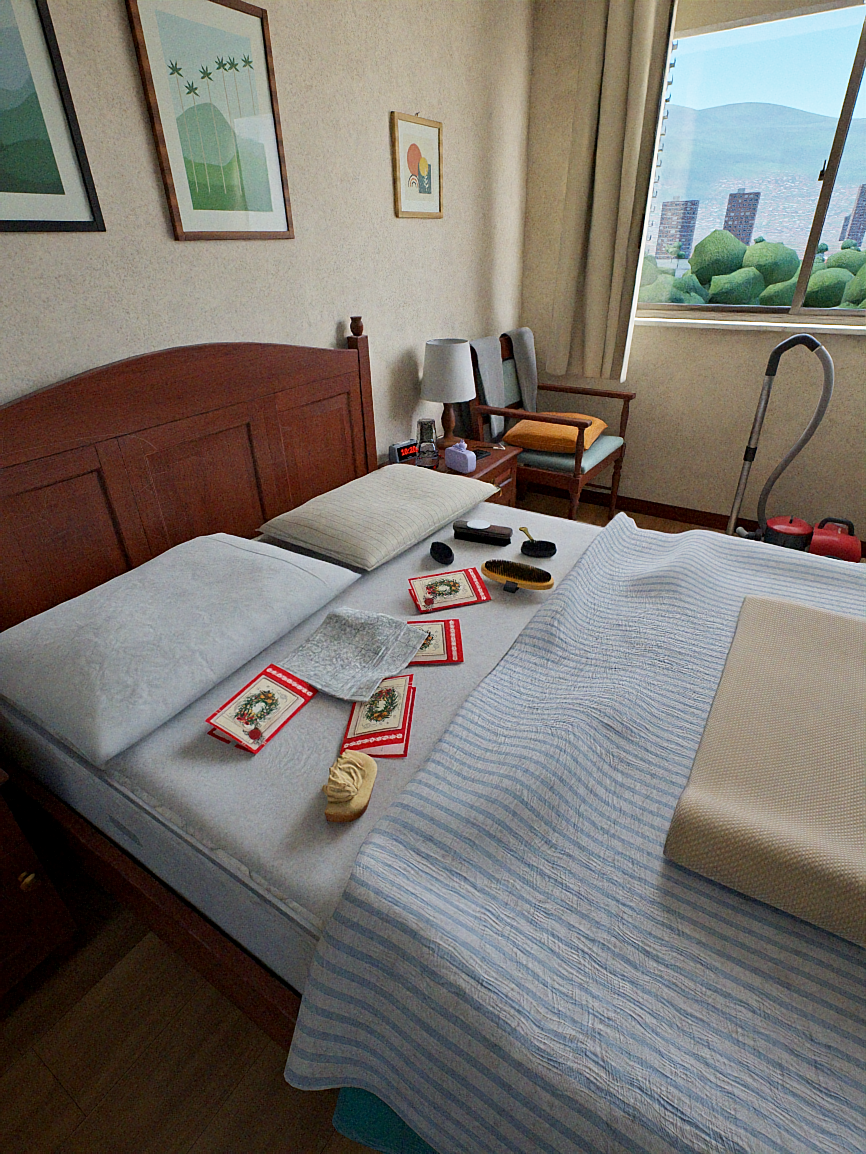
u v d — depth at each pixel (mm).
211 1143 987
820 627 1210
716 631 1260
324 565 1418
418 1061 626
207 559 1398
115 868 1039
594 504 3292
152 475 1491
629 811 871
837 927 690
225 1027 1133
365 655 1224
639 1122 543
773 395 2609
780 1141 531
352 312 2018
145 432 1439
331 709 1117
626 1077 572
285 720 1084
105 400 1335
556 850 811
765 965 683
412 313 2299
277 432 1795
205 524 1658
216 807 920
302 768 993
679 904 748
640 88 2207
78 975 1221
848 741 953
